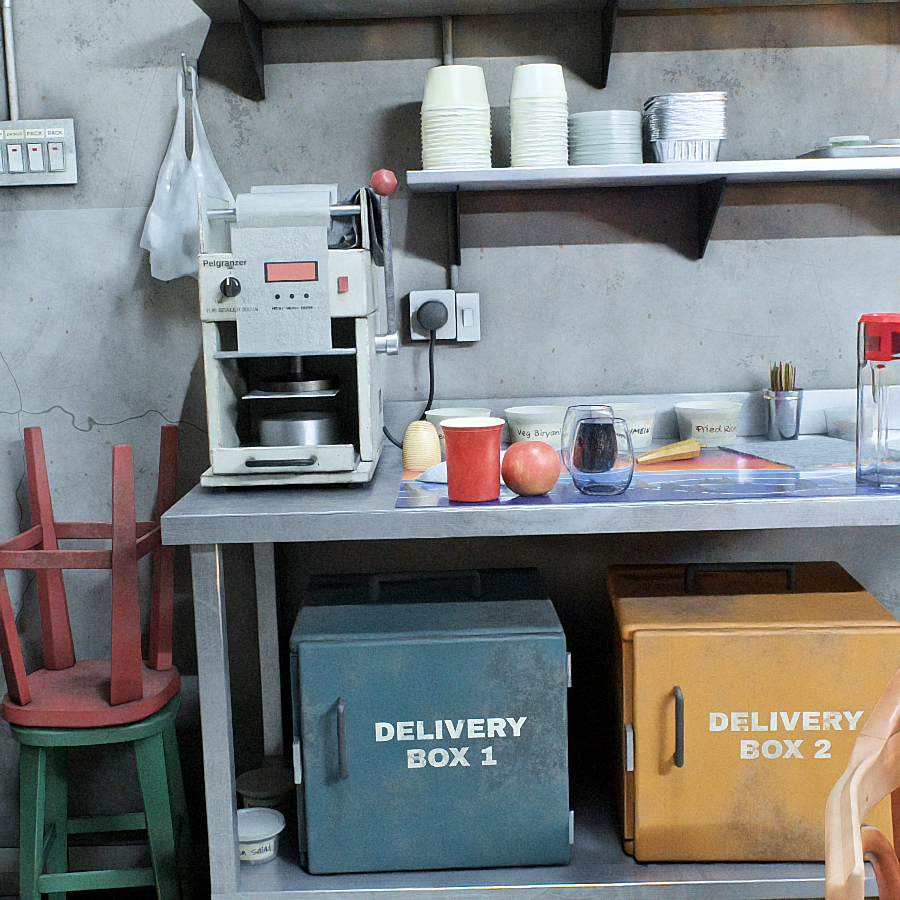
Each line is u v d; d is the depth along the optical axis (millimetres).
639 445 2211
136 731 2093
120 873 2134
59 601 2281
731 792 1862
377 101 2251
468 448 1736
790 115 2248
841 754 1843
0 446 2348
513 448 1779
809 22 2224
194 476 2352
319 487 1917
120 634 2061
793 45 2230
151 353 2320
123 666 2077
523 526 1728
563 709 1850
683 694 1844
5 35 2226
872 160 1994
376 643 1830
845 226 2275
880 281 2288
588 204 2274
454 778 1861
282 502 1804
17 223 2288
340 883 1861
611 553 2366
